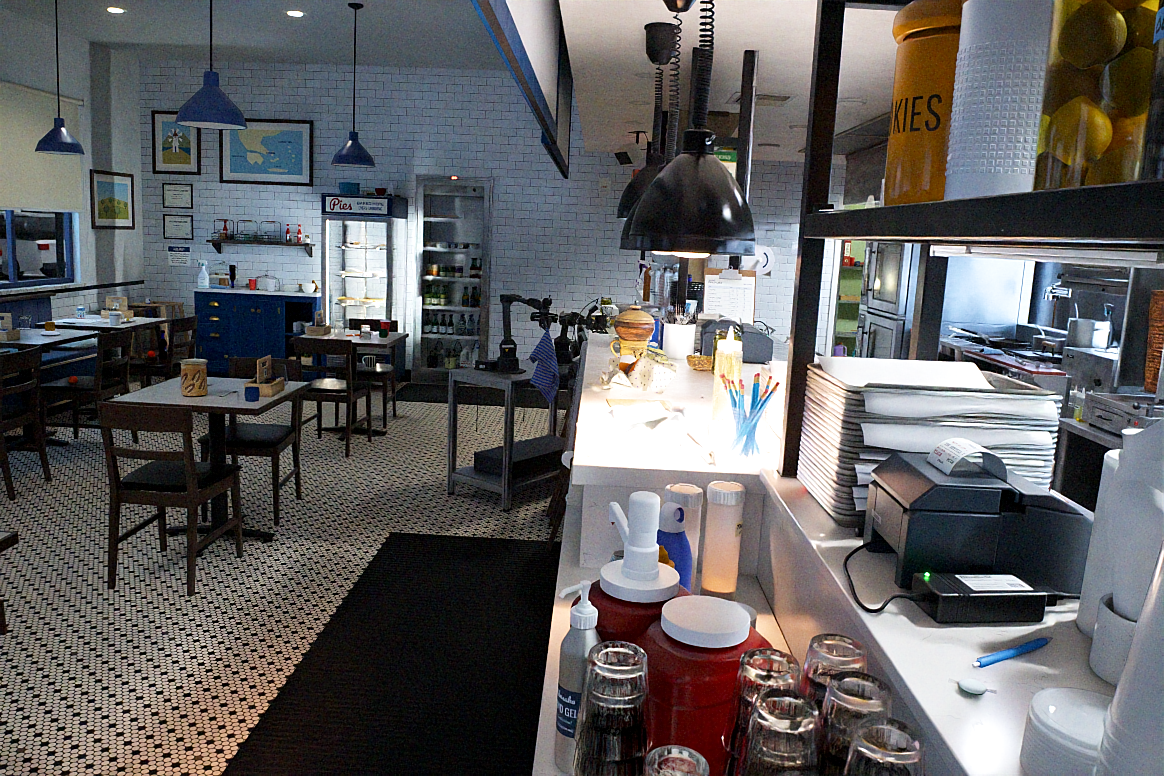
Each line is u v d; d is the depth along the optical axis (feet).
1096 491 15.255
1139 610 2.664
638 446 5.805
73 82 23.748
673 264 15.831
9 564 12.222
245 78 27.141
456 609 11.590
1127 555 2.663
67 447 18.592
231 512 15.015
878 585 3.495
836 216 4.176
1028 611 3.171
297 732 8.549
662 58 10.668
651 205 5.762
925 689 2.666
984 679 2.741
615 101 16.905
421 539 14.150
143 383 25.425
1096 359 15.399
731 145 11.988
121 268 26.894
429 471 18.220
